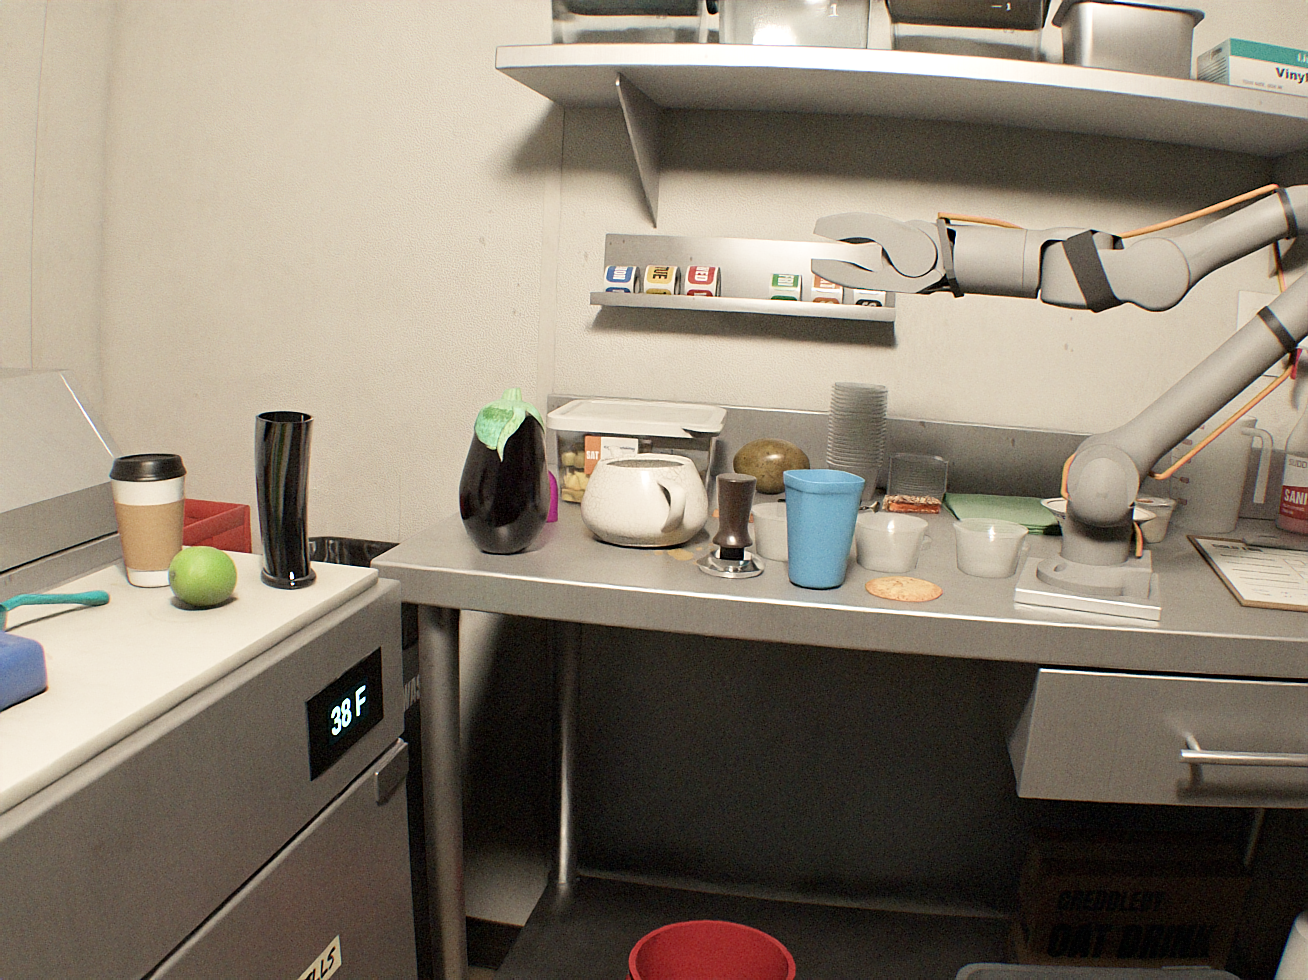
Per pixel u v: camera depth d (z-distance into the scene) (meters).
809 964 1.417
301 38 1.532
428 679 1.042
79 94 1.535
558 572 0.986
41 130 1.460
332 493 1.653
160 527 0.828
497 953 1.747
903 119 1.396
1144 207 1.352
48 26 1.425
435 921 1.097
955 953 1.437
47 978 0.487
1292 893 1.473
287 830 0.768
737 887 1.644
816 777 1.586
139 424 1.704
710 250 1.473
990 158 1.383
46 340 1.551
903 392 1.463
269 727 0.739
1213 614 0.914
